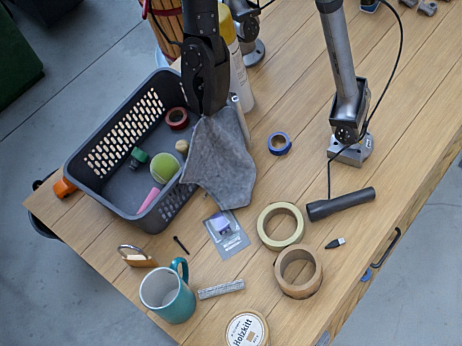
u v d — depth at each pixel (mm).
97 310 1711
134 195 985
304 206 968
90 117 2102
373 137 1040
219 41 804
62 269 1784
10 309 1720
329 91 1101
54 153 2020
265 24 1202
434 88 1097
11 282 1766
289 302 880
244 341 789
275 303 880
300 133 1050
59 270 1783
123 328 1680
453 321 1663
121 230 954
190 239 942
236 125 969
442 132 1042
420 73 1118
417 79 1111
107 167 990
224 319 869
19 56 2062
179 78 1003
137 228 955
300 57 1150
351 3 1229
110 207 860
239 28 1032
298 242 928
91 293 1740
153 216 889
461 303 1691
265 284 897
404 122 1056
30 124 2092
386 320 1670
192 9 747
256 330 796
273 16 1214
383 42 1165
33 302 1730
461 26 1183
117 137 982
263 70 1134
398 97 1088
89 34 2331
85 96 2156
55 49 2291
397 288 1721
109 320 1693
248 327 799
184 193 951
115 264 922
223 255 924
